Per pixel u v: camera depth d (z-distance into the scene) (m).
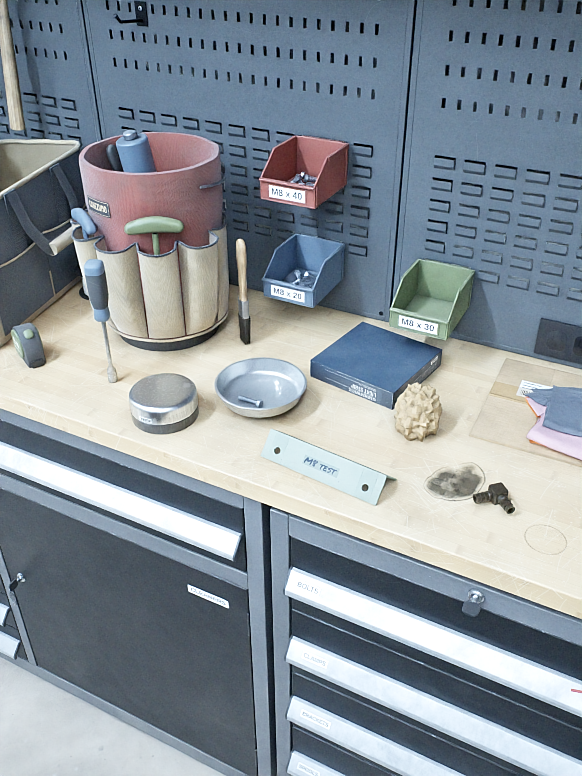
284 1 1.263
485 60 1.166
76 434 1.246
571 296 1.288
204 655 1.450
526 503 1.069
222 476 1.128
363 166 1.434
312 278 1.456
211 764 1.677
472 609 1.006
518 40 1.204
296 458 1.125
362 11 1.213
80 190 1.576
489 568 0.973
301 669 1.320
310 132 1.361
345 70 1.274
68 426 1.245
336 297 1.519
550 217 1.242
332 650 1.249
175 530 1.235
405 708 1.192
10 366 1.359
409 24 1.190
